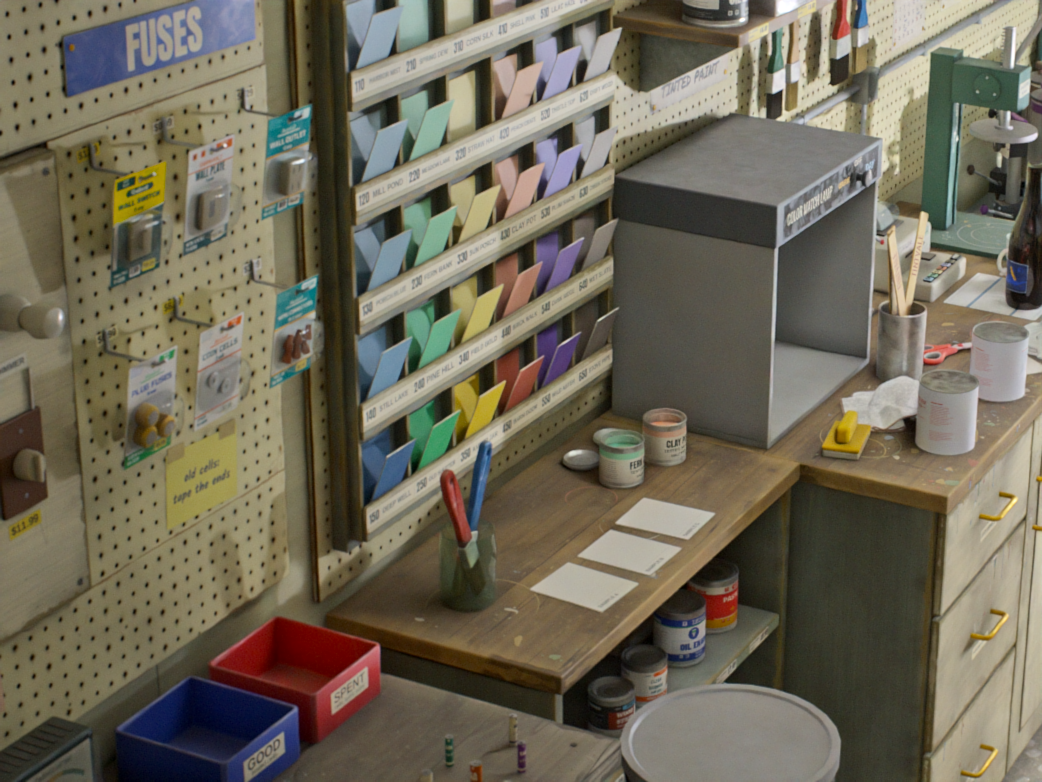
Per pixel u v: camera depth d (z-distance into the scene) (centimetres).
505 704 318.1
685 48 379.7
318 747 292.2
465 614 326.4
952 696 395.7
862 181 396.5
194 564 293.7
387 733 296.1
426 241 320.8
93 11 257.4
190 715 294.1
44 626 268.7
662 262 380.6
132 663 285.5
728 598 379.9
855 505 379.3
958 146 488.6
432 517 348.0
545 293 358.4
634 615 329.7
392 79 307.0
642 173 380.7
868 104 485.4
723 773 318.5
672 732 327.9
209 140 280.9
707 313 380.2
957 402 381.7
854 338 420.3
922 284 451.9
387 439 326.8
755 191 374.5
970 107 547.8
